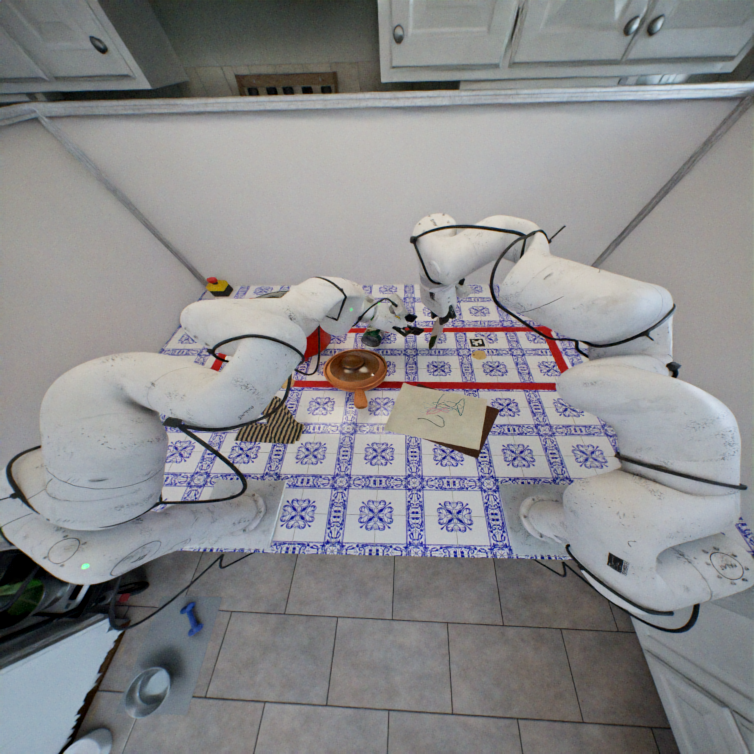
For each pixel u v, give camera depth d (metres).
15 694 0.721
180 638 0.997
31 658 0.750
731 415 0.203
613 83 0.710
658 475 0.238
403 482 0.578
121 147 0.605
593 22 0.605
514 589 1.064
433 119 0.551
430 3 0.585
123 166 0.643
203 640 0.992
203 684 0.927
